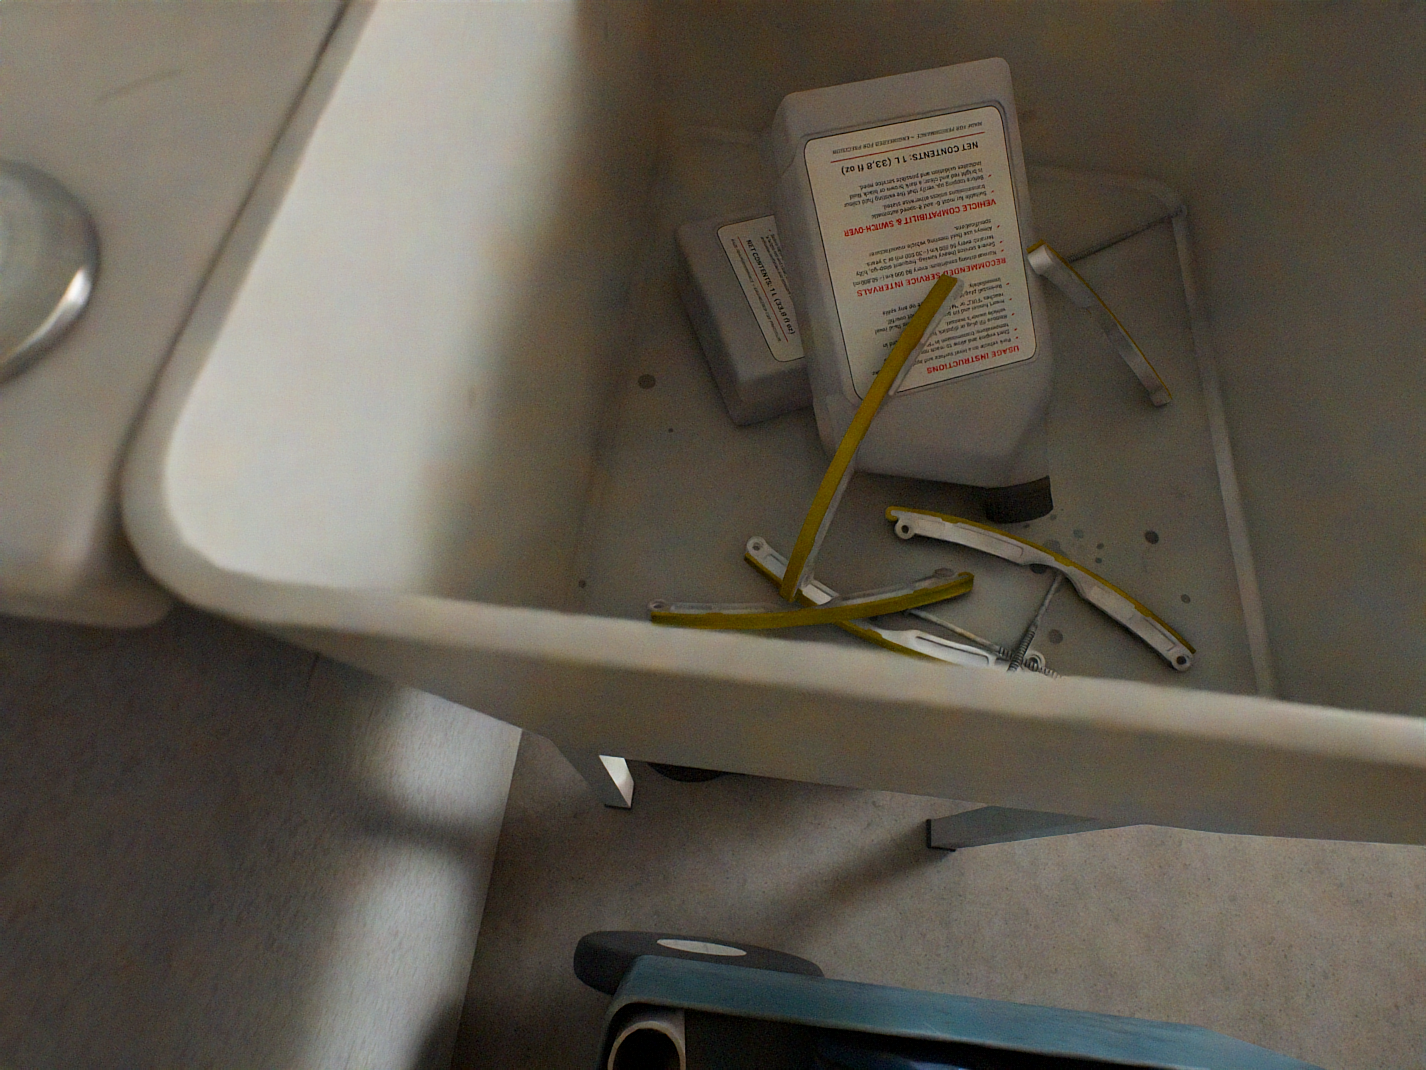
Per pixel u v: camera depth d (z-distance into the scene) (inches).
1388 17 16.99
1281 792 7.36
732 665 4.93
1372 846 36.88
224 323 5.92
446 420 10.13
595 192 16.67
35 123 6.67
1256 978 34.37
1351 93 17.72
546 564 15.65
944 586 17.42
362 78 7.43
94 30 7.20
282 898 16.59
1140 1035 21.88
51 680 10.02
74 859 10.76
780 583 17.77
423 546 9.80
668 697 6.12
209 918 14.06
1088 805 13.07
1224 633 18.10
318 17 7.40
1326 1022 33.76
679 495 19.05
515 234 12.02
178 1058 13.65
